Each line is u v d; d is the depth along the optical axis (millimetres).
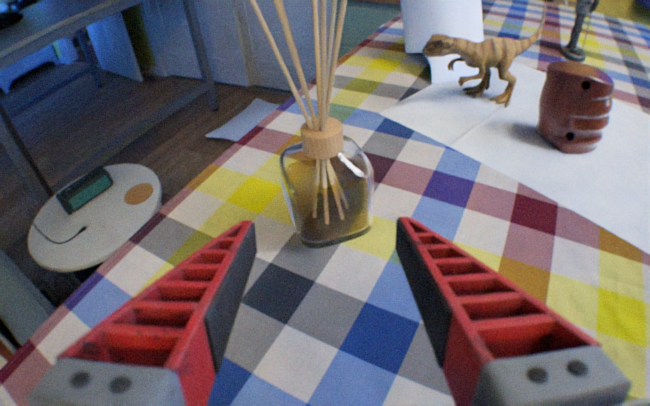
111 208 1023
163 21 2655
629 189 333
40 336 260
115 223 974
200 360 84
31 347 252
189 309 92
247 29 2366
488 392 65
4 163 2287
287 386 229
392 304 269
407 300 270
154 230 343
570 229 303
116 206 1028
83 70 2859
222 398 224
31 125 2695
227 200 366
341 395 222
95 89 3053
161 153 2129
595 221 307
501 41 421
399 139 421
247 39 2422
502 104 468
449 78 521
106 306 281
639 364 207
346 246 313
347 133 437
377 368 234
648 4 1055
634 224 298
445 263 114
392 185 364
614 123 425
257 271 300
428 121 445
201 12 2408
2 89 3623
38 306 658
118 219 985
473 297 93
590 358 65
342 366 237
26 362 242
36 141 2463
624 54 609
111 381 63
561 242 294
